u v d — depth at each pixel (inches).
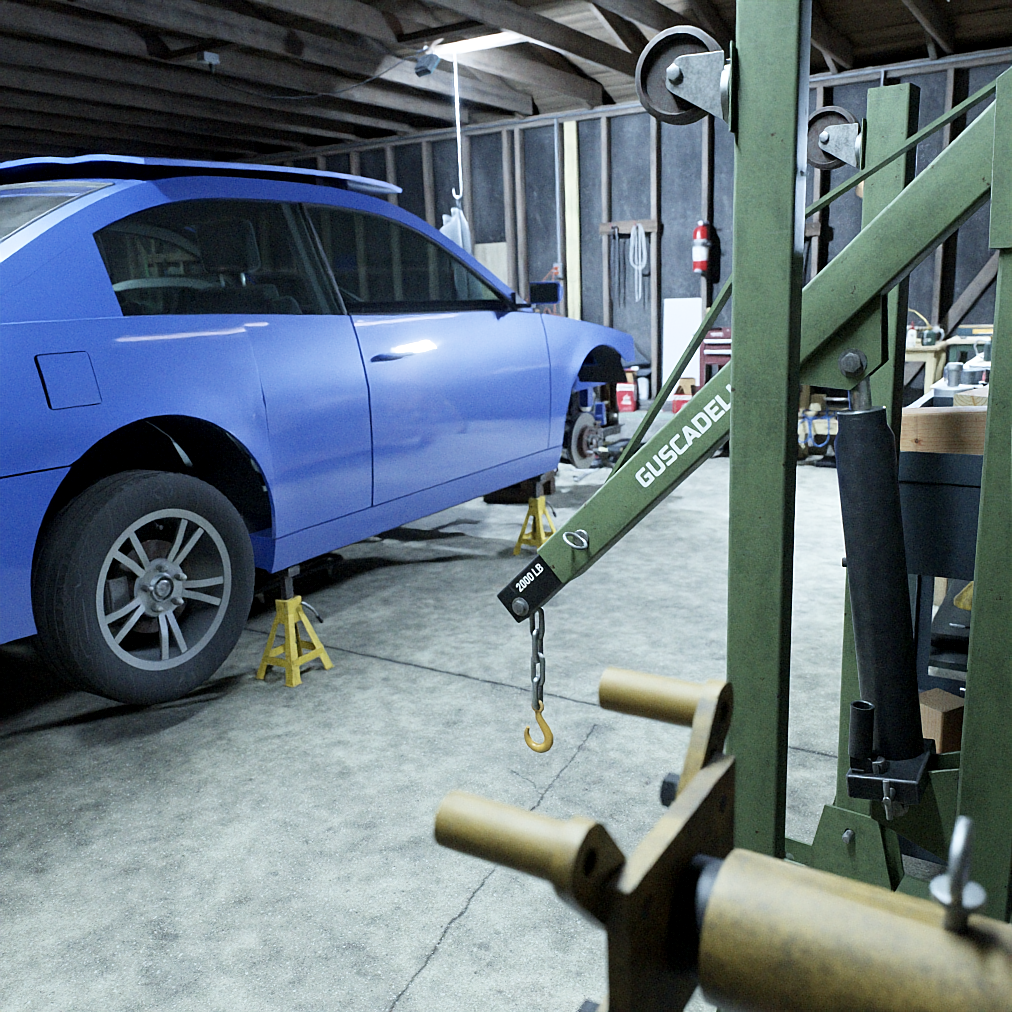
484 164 317.17
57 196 133.11
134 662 99.41
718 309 51.50
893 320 56.45
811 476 229.65
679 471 53.20
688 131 279.66
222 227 123.06
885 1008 16.28
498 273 322.73
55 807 92.51
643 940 17.63
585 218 302.44
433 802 90.71
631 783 92.74
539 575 59.90
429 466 138.53
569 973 67.60
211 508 105.41
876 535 48.33
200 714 111.81
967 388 100.74
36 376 87.97
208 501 104.90
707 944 17.92
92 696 118.10
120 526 95.85
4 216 139.64
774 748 41.65
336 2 188.78
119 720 111.07
